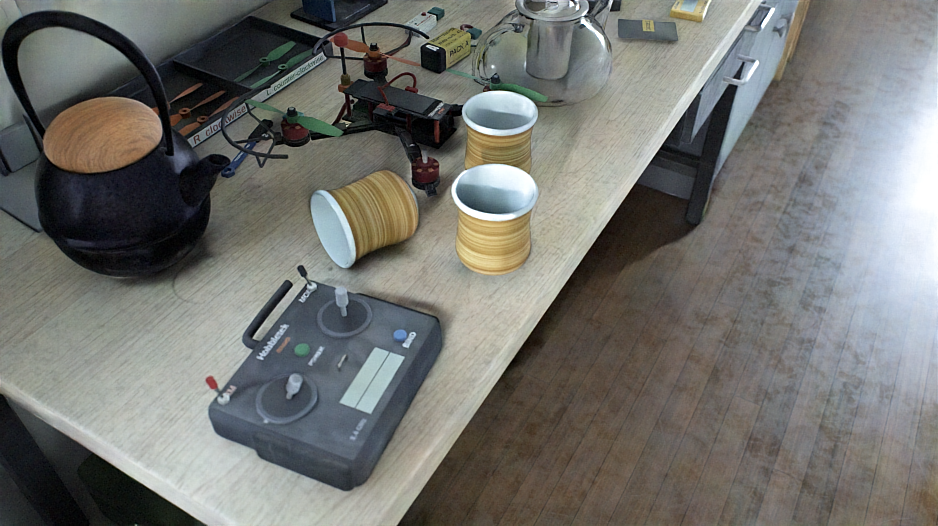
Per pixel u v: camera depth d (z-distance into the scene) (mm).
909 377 1626
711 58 1074
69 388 649
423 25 1104
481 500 1410
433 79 1024
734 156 2205
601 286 1817
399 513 594
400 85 1012
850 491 1430
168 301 724
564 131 937
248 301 725
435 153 901
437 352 661
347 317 653
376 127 835
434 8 1148
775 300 1788
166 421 626
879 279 1842
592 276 1841
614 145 916
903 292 1810
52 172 665
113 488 1075
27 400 651
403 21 1146
